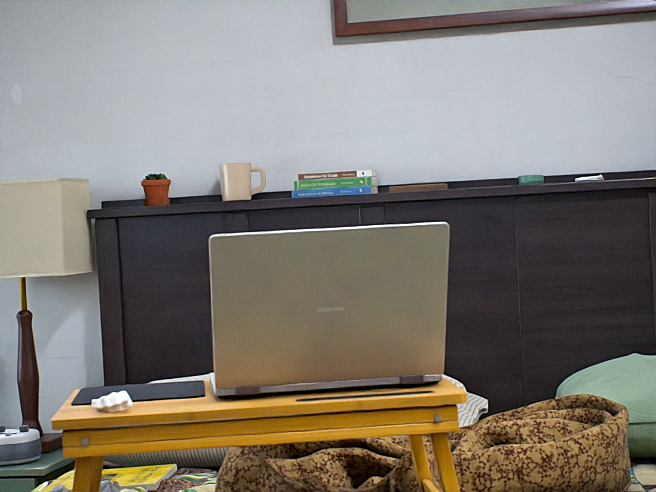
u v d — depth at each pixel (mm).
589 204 3141
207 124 3401
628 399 2657
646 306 3124
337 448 2402
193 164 3411
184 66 3408
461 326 3206
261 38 3369
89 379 3480
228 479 2218
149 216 3343
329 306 1915
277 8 3359
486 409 3064
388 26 3277
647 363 2812
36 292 3501
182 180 3418
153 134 3429
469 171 3281
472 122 3276
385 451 2394
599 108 3219
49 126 3481
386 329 1942
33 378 3332
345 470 2412
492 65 3263
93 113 3457
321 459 2391
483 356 3198
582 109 3226
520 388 3184
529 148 3252
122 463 2904
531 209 3167
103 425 1854
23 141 3495
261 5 3366
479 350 3199
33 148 3491
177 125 3416
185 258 3329
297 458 2420
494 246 3185
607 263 3137
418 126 3301
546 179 3232
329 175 3236
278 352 1934
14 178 3503
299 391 1974
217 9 3388
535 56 3243
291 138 3362
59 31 3468
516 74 3253
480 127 3273
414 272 1911
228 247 1858
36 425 3339
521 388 3183
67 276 3483
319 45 3342
